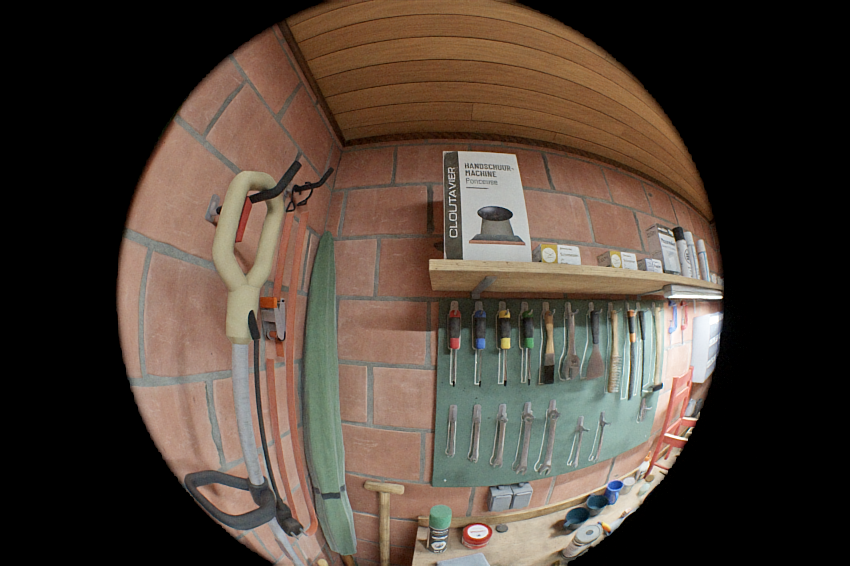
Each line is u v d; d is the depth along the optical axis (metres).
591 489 0.480
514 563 0.268
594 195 0.657
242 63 0.174
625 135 0.495
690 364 0.483
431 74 0.478
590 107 0.454
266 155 0.383
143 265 0.136
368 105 0.601
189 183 0.203
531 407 0.556
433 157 0.729
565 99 0.468
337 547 0.405
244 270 0.374
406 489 0.563
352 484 0.576
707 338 0.370
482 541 0.385
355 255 0.694
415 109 0.627
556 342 0.579
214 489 0.174
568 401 0.546
